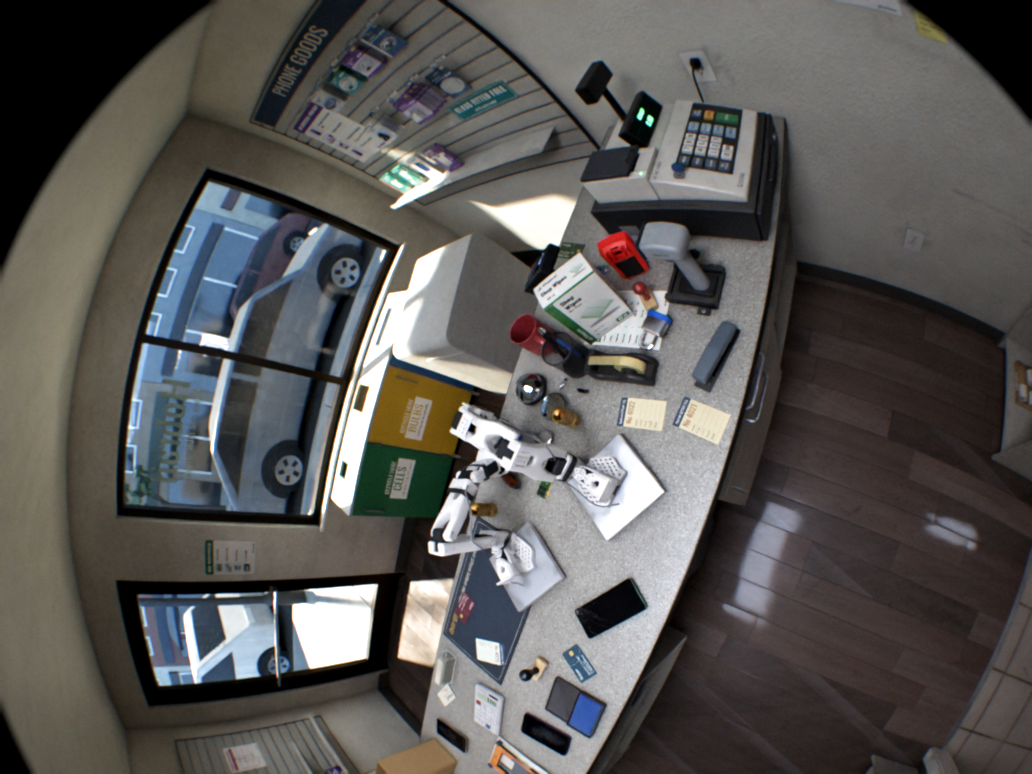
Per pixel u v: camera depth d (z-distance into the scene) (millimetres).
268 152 947
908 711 929
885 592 1100
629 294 822
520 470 652
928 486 1019
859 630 1145
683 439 740
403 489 2143
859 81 277
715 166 549
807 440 1342
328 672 2399
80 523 744
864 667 1103
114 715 775
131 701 967
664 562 745
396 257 1858
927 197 486
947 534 951
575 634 845
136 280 727
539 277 774
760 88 492
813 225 979
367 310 1903
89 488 784
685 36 400
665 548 746
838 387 1263
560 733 835
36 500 346
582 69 627
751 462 1196
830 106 424
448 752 1076
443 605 2466
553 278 710
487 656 988
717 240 700
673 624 1613
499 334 1484
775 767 1235
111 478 901
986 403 828
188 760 1094
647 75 596
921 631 973
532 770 863
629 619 776
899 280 949
